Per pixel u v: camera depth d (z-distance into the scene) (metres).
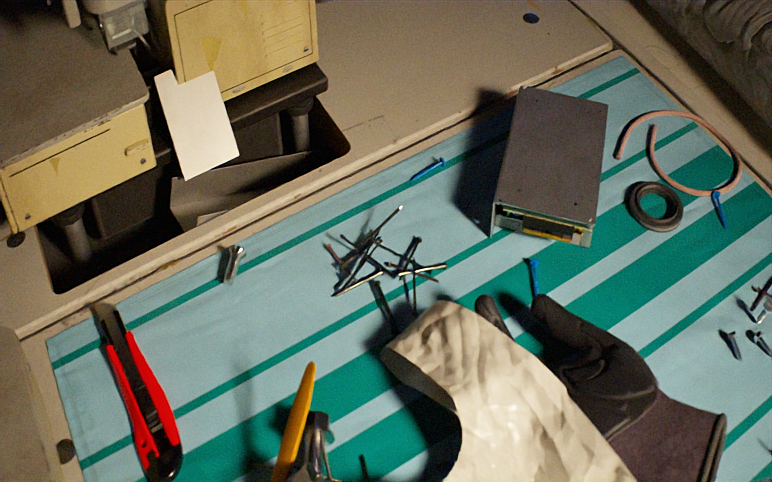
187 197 0.860
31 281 0.765
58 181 0.754
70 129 0.732
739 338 0.700
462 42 0.980
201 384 0.689
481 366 0.630
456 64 0.953
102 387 0.688
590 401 0.607
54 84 0.776
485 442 0.611
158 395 0.669
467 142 0.867
